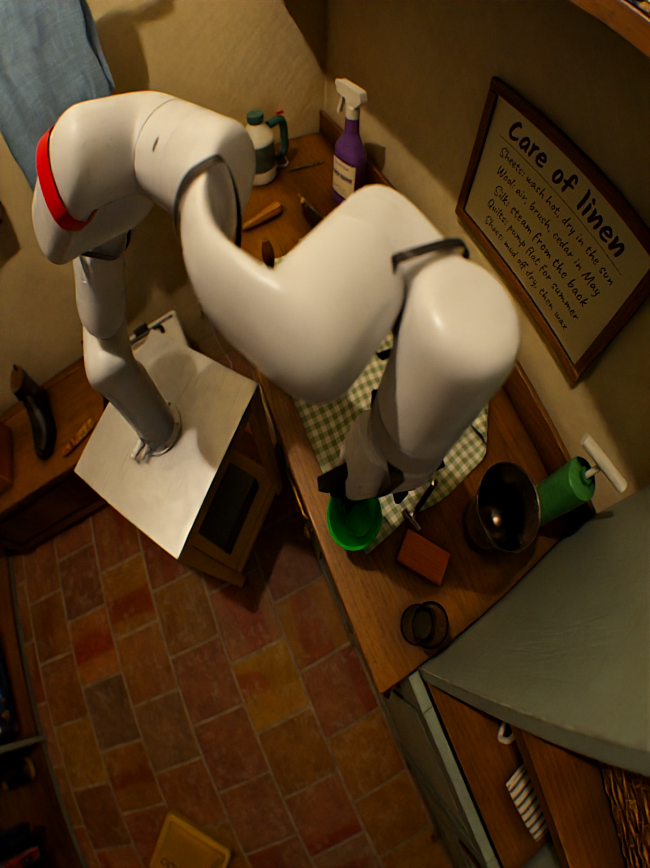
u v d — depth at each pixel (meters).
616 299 0.394
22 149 0.483
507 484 0.551
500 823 0.405
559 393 0.583
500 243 0.594
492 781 0.437
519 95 0.408
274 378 0.206
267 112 0.954
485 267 0.671
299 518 1.490
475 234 0.642
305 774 1.117
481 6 0.380
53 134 0.193
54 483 1.129
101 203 0.242
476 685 0.329
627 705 0.135
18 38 0.325
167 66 0.699
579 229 0.416
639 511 0.362
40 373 1.183
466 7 0.406
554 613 0.342
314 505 0.617
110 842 0.923
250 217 0.886
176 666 1.254
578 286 0.457
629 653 0.172
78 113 0.187
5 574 1.265
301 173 0.965
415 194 0.798
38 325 1.036
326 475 0.371
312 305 0.166
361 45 0.711
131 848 0.928
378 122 0.806
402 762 1.132
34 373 1.163
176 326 1.238
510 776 0.437
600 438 0.508
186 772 1.094
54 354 1.170
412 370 0.200
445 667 0.446
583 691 0.184
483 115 0.489
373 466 0.300
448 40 0.481
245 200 0.268
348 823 1.039
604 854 0.170
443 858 0.956
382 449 0.279
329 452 0.650
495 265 0.640
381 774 1.115
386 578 0.573
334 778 1.112
